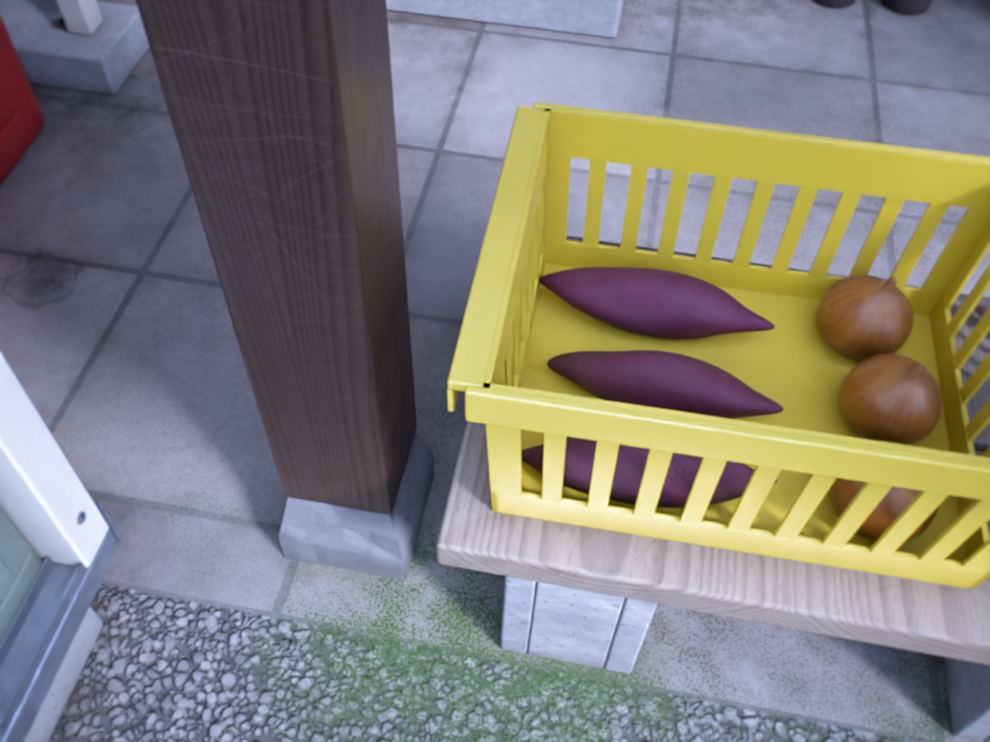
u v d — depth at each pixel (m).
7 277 1.126
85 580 0.751
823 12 1.520
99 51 1.311
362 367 0.657
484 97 1.363
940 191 0.721
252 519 0.933
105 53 1.309
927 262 1.173
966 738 0.813
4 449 0.617
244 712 0.817
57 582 0.748
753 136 0.712
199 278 1.131
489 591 0.890
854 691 0.839
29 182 1.232
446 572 0.901
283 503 0.945
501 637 0.835
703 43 1.459
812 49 1.455
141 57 1.401
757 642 0.865
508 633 0.822
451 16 1.481
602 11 1.426
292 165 0.521
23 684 0.689
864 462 0.544
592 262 0.835
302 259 0.580
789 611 0.650
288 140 0.507
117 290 1.117
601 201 0.783
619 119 0.722
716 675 0.844
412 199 1.225
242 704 0.821
